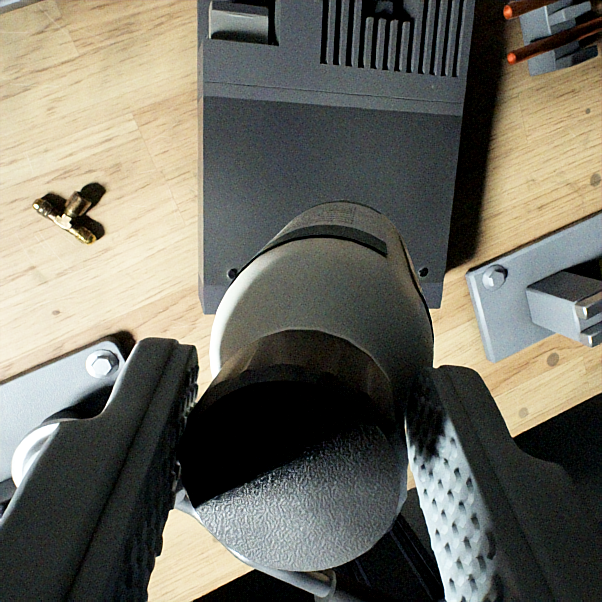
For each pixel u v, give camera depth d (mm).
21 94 334
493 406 85
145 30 343
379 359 98
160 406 76
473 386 89
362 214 169
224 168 326
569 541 61
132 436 69
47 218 349
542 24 385
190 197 375
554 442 1721
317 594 419
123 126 353
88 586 50
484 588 64
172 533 438
